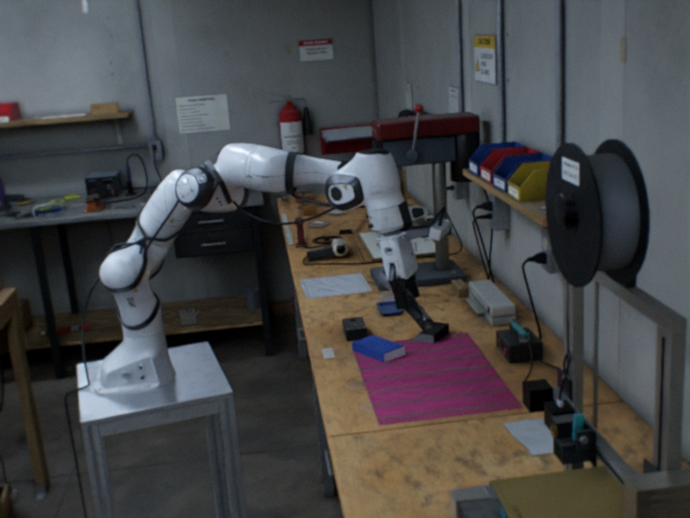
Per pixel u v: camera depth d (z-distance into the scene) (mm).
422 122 2697
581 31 1942
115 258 2150
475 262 3042
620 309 1881
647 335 1759
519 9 2355
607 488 1382
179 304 5151
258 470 3506
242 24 4878
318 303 2721
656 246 1679
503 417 1868
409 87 4033
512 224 2624
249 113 5017
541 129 2275
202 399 2203
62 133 4919
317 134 5098
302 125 5038
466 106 3032
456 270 2868
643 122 1681
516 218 2577
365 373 2151
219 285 5276
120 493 3407
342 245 3406
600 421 1818
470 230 3155
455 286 2709
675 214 1589
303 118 5063
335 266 3120
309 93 5028
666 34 1555
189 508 3263
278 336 5007
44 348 5092
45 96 4854
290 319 5283
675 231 1596
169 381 2320
